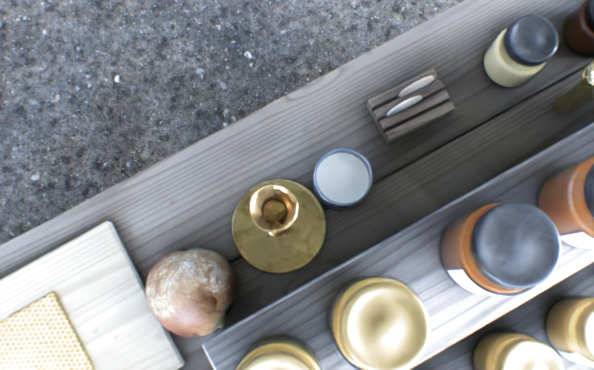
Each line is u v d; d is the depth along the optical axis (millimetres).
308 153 694
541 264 448
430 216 554
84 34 1566
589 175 467
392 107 682
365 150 695
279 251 669
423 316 440
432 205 684
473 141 698
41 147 1511
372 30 1573
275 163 692
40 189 1492
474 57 716
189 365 651
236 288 647
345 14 1581
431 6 1586
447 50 717
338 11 1582
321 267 671
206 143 695
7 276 655
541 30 639
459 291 541
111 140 1516
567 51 718
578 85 644
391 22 1578
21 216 1480
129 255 668
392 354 435
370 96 707
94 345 641
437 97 684
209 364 651
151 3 1583
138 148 1513
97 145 1513
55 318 643
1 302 648
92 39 1564
